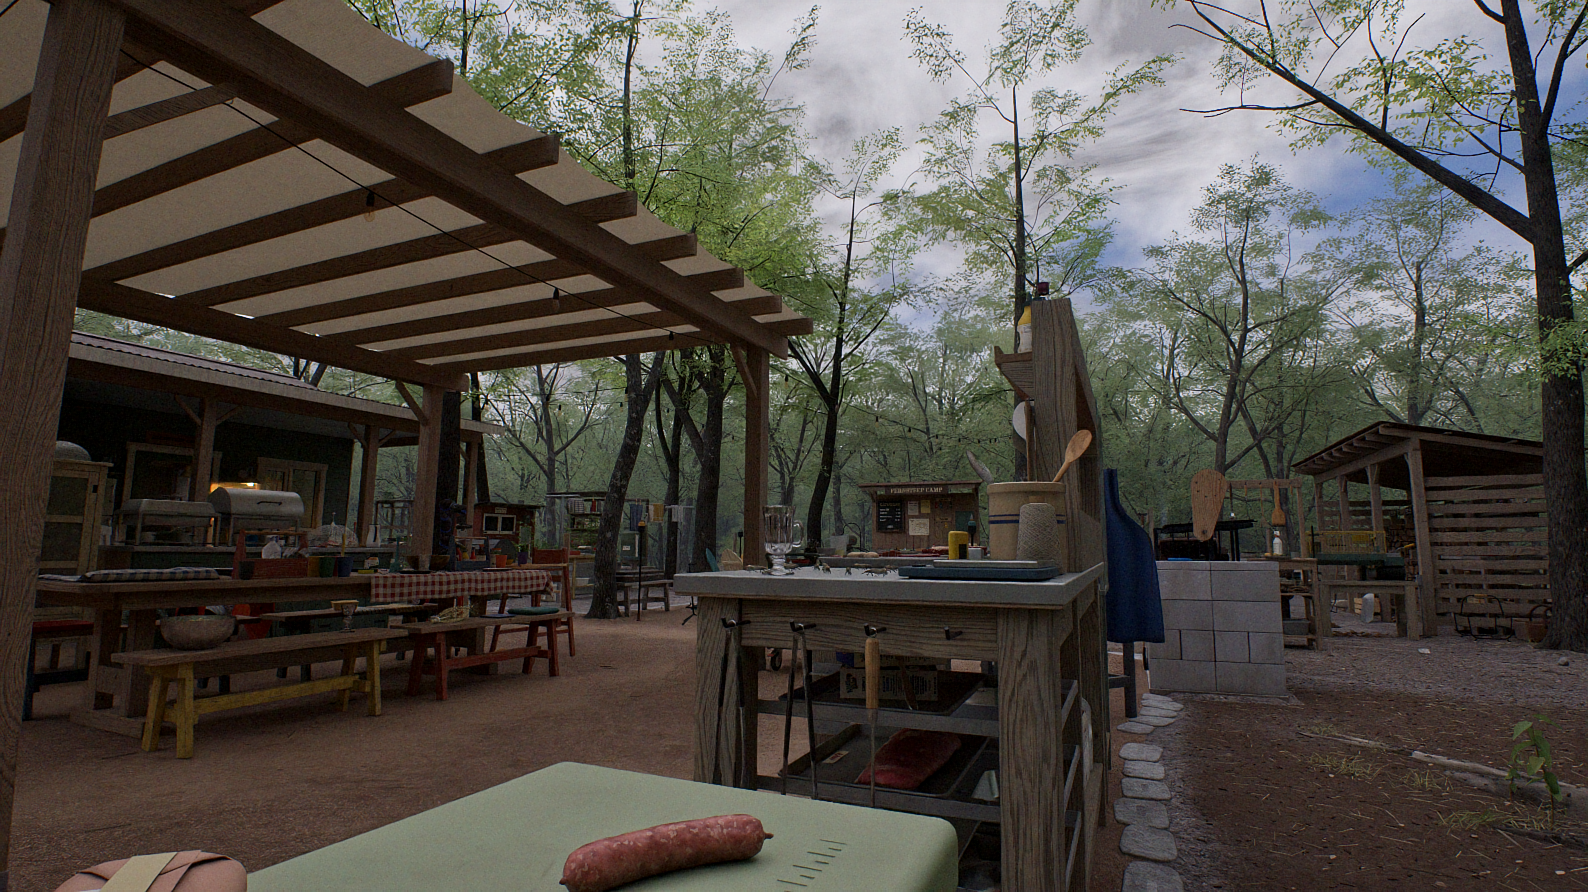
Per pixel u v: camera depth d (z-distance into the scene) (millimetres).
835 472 21560
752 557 5945
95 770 2990
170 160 3727
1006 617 1199
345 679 4094
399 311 6129
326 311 6005
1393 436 9027
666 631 8450
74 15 2072
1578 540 6777
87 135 2099
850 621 1313
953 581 1212
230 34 2439
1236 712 4363
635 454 10151
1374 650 6942
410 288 5630
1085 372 2237
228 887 360
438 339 7088
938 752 1551
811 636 1338
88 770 2986
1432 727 3922
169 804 2641
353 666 4237
